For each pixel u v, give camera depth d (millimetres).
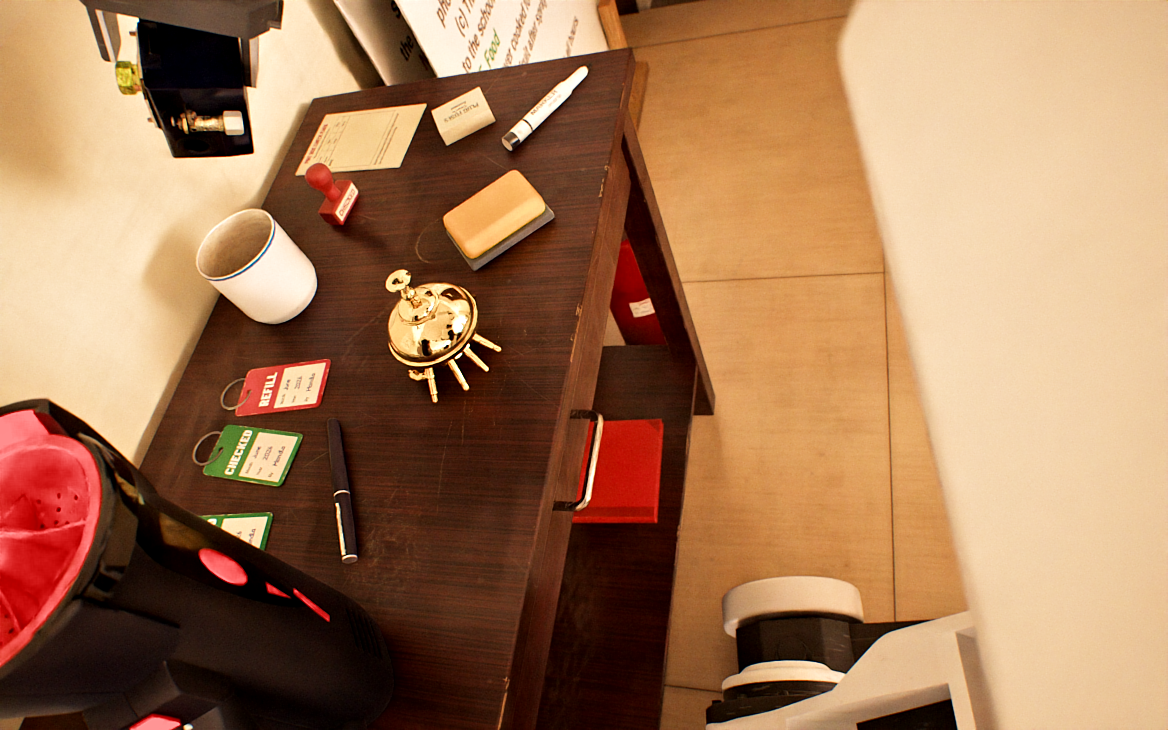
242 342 785
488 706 522
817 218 1601
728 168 1746
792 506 1309
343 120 934
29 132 657
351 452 669
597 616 1119
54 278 678
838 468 1318
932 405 95
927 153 105
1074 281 78
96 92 717
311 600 473
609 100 806
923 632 445
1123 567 68
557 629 1127
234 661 390
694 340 1263
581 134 791
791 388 1421
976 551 84
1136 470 68
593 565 1161
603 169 755
